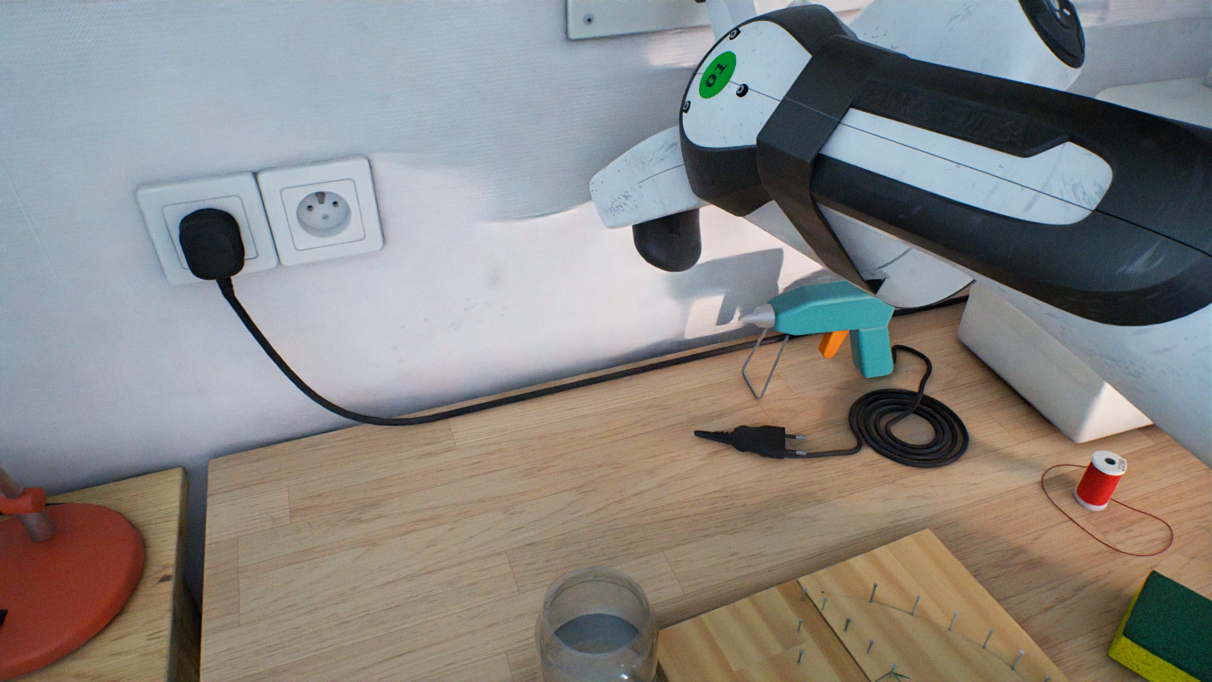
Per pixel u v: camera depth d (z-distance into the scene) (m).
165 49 0.530
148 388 0.664
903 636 0.550
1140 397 0.246
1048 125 0.248
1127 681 0.544
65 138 0.540
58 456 0.670
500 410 0.757
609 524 0.650
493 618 0.581
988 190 0.257
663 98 0.676
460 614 0.583
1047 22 0.376
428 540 0.636
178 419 0.690
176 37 0.529
